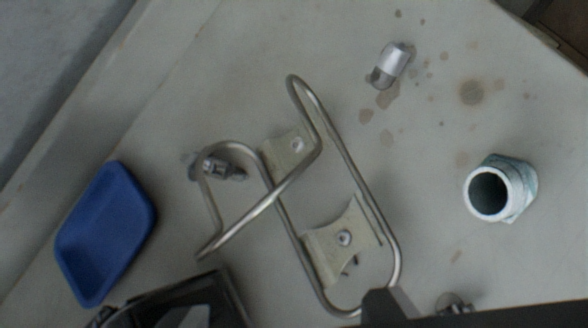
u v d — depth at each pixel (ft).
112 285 1.179
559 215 0.882
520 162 0.835
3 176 1.286
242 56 1.225
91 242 1.277
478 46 1.001
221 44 1.258
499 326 0.208
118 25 1.262
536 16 3.515
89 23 1.203
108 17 1.229
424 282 0.948
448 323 0.210
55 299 1.299
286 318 1.040
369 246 0.957
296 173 0.806
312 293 1.029
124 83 1.223
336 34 1.134
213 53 1.262
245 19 1.245
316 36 1.154
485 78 0.982
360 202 0.976
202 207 1.179
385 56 1.012
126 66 1.197
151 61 1.242
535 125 0.928
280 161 1.070
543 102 0.931
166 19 1.199
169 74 1.305
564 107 0.915
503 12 0.996
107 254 1.249
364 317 0.367
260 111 1.171
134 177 1.255
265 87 1.180
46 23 1.129
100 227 1.276
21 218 1.246
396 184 1.008
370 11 1.112
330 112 1.099
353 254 0.966
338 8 1.146
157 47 1.229
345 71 1.106
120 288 1.224
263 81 1.185
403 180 1.004
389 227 0.936
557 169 0.899
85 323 1.244
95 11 1.196
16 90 1.173
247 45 1.226
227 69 1.234
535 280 0.876
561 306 0.227
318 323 1.011
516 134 0.938
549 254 0.876
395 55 1.006
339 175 1.060
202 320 0.341
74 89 1.186
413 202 0.987
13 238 1.265
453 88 1.003
